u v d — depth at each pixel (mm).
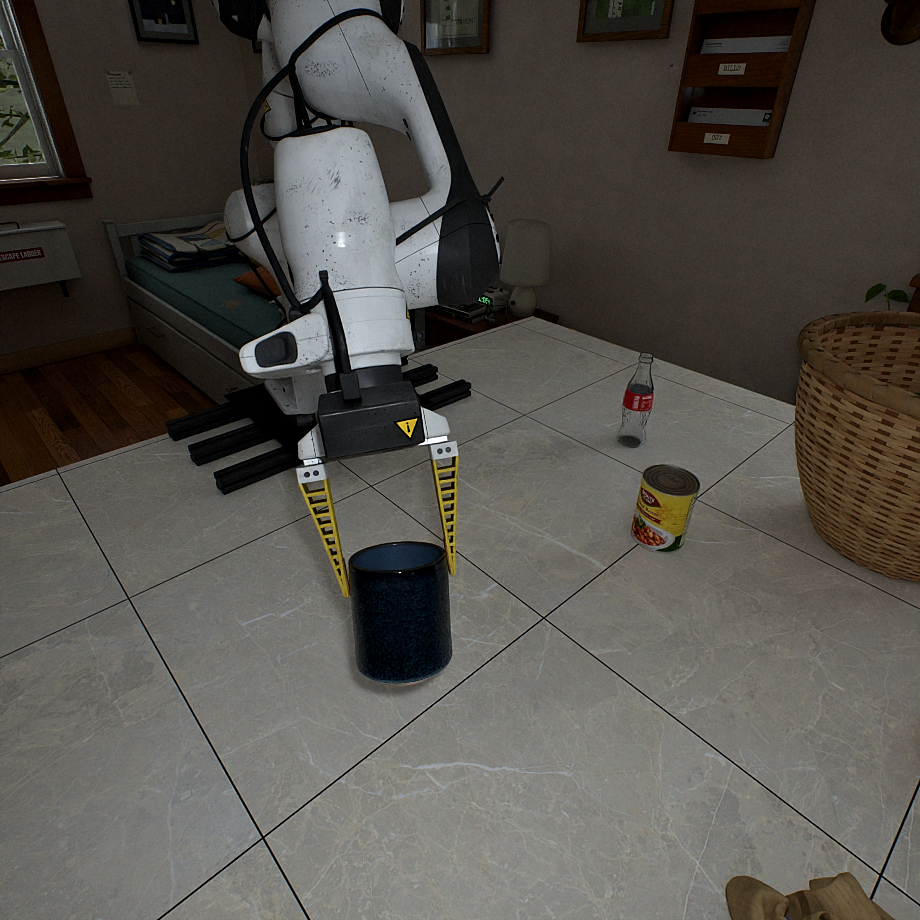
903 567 749
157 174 3262
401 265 497
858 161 1443
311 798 532
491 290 2307
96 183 3086
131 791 535
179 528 851
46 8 2693
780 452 1054
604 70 1824
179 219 3360
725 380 1897
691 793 540
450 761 563
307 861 488
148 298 3034
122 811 520
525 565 795
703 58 1549
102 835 503
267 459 956
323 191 410
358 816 519
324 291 387
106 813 518
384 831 509
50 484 940
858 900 405
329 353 420
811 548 833
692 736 588
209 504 901
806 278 1619
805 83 1465
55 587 749
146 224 3255
